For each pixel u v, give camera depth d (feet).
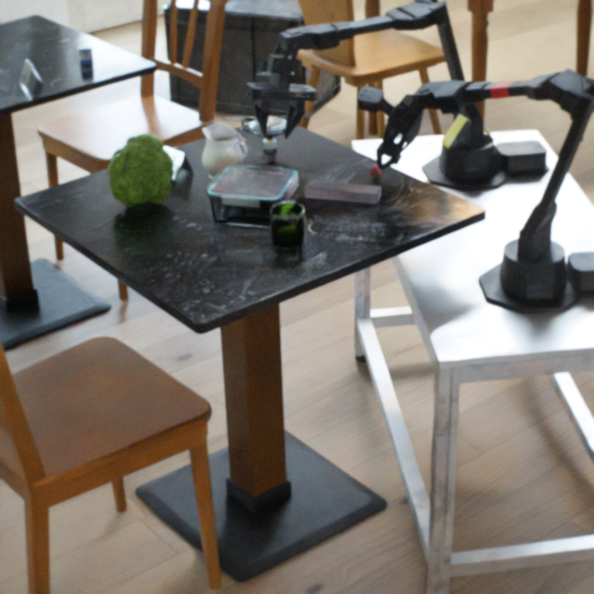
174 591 9.067
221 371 11.606
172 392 8.569
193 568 9.283
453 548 9.389
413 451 9.696
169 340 12.100
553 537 9.444
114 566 9.316
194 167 9.343
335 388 11.312
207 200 8.841
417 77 18.194
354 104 17.308
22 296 12.564
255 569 9.201
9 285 12.450
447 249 9.033
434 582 8.602
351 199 8.751
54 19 19.509
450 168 9.996
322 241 8.250
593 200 14.510
